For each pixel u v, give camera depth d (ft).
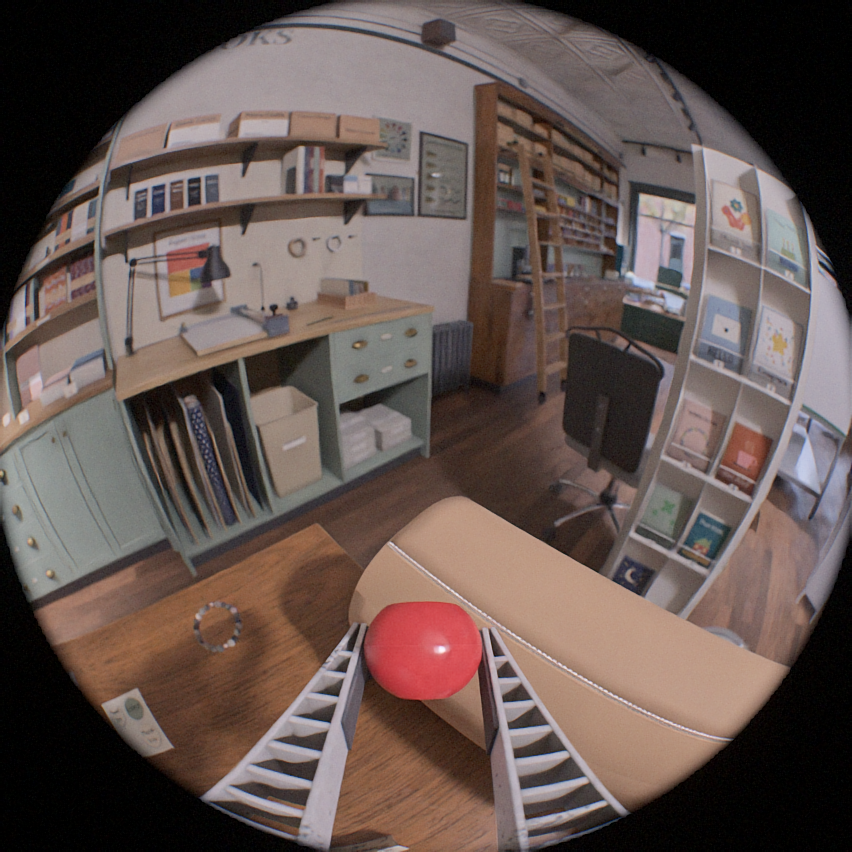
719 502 2.269
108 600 3.618
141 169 3.110
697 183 1.597
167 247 4.203
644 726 0.346
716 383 2.081
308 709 0.224
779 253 1.275
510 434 8.328
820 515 4.890
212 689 0.836
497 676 0.261
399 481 6.796
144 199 3.463
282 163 4.846
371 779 0.660
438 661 0.252
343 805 0.559
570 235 11.020
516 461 7.408
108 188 2.914
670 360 14.310
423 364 6.430
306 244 5.812
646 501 2.797
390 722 0.844
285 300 6.168
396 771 0.692
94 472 3.515
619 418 4.066
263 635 1.073
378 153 6.122
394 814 0.548
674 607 2.774
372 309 5.743
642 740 0.330
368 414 7.322
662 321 15.158
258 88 3.767
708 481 2.228
